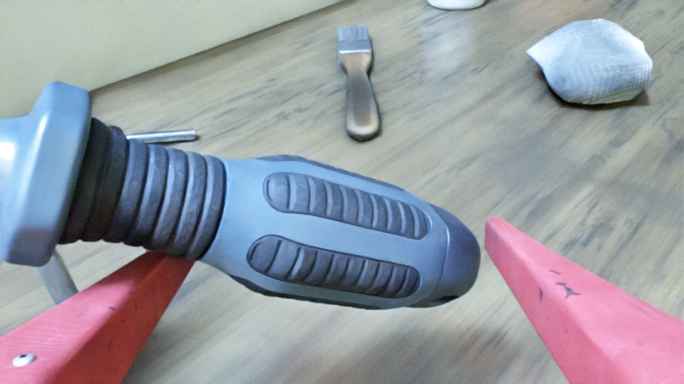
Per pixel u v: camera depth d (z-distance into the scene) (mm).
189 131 333
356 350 201
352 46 426
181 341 208
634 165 292
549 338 92
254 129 345
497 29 474
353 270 111
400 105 363
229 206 100
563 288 89
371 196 117
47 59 392
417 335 206
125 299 92
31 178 79
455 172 295
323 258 107
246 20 507
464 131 331
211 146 330
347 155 314
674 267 228
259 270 105
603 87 330
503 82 385
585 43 327
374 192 119
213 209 98
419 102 365
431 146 318
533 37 454
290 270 105
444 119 344
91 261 249
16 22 368
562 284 90
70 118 83
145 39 441
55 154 81
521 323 208
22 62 381
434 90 380
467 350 199
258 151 323
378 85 391
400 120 346
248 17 508
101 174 88
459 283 130
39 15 377
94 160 87
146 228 95
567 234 249
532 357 195
